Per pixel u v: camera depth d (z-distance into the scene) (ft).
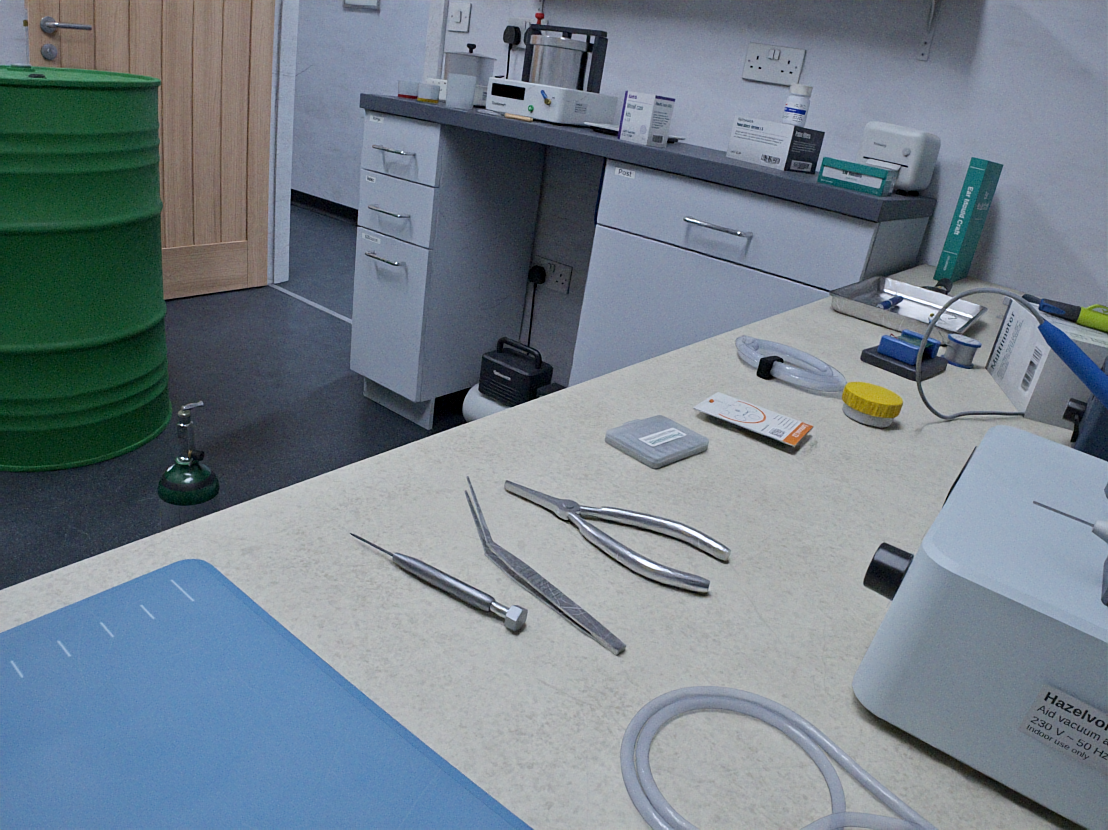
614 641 1.095
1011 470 1.218
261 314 9.538
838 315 3.285
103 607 0.987
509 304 7.511
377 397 7.609
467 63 6.417
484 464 1.552
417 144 6.154
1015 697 0.887
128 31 7.885
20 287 4.980
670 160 4.755
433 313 6.699
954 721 0.940
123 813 0.723
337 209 15.505
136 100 5.171
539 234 7.445
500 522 1.363
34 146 4.663
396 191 6.441
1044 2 4.430
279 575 1.131
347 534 1.257
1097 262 4.635
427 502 1.387
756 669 1.098
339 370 8.245
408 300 6.678
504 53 7.163
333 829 0.754
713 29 5.852
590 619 1.129
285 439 6.647
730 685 1.060
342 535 1.252
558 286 7.416
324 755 0.837
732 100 5.912
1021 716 0.886
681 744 0.947
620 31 6.356
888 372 2.604
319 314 9.855
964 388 2.580
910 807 0.894
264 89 9.430
